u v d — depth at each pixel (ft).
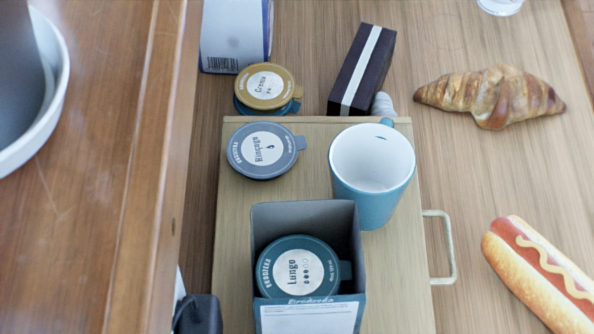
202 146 2.490
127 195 0.996
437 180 2.421
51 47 1.110
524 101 2.453
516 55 2.741
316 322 1.725
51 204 1.009
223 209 2.113
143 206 0.985
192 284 2.201
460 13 2.865
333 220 1.838
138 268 0.933
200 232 2.302
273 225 1.844
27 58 0.986
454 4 2.893
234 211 2.109
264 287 1.771
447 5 2.889
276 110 2.490
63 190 1.022
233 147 2.165
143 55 1.167
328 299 1.623
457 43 2.773
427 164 2.457
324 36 2.788
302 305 1.641
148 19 1.212
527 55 2.742
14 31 0.925
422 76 2.678
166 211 1.016
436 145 2.502
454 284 2.208
